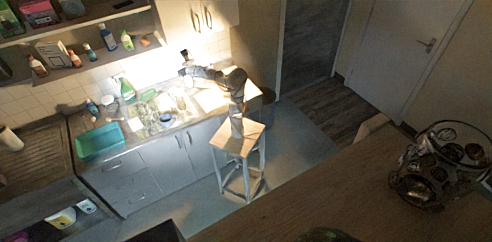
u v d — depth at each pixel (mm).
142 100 2166
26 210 1769
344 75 3565
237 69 1399
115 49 1915
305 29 2994
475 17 2052
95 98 2157
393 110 3092
